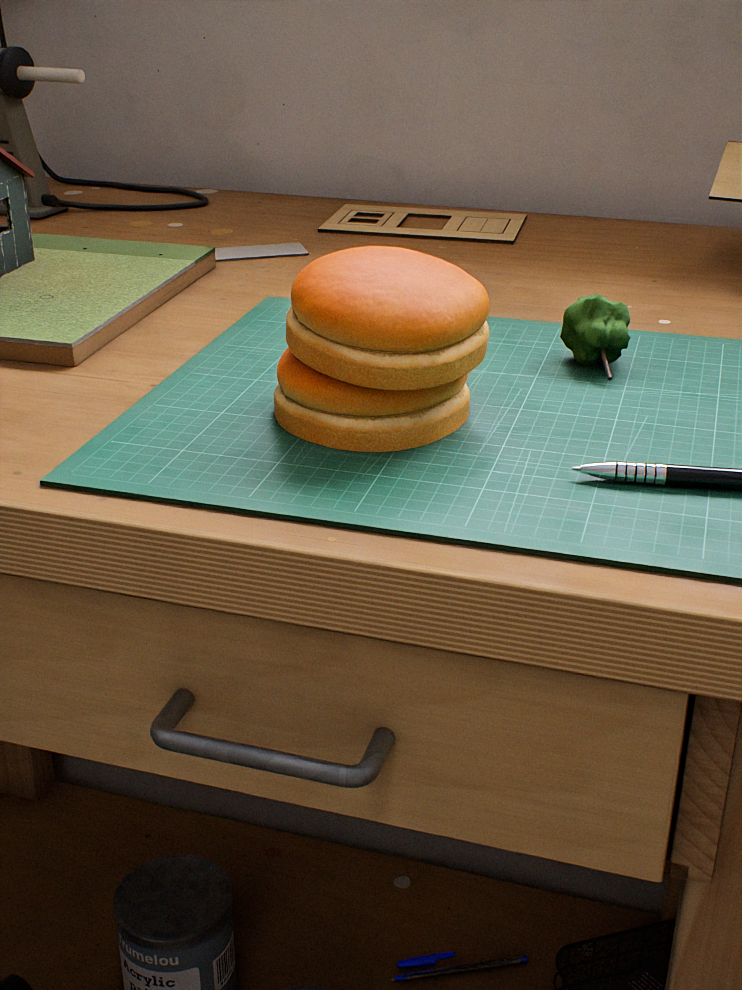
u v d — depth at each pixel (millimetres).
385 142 1081
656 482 555
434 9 1020
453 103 1048
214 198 1095
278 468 575
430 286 579
